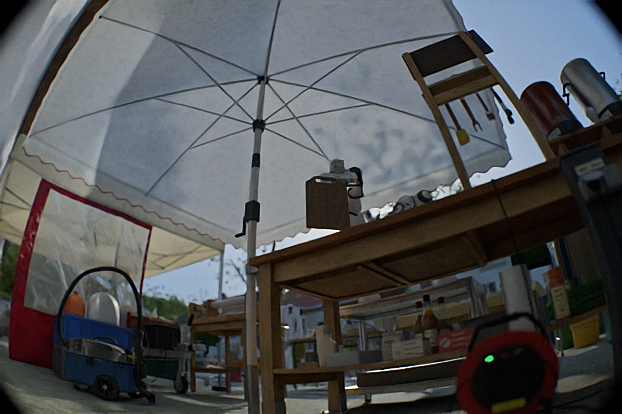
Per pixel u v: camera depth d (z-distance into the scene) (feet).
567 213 4.098
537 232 4.419
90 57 5.037
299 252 4.732
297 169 10.289
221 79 7.894
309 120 9.108
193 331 9.825
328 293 5.756
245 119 9.212
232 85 8.259
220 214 11.563
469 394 2.126
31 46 3.621
